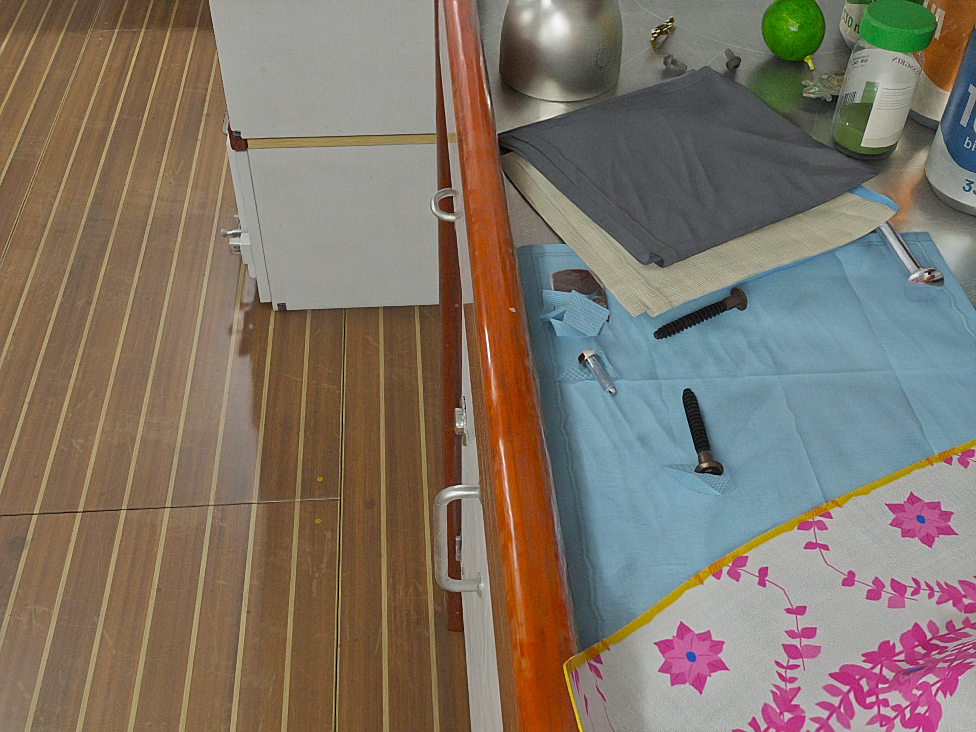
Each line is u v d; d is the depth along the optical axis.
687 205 0.608
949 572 0.445
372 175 1.763
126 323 1.920
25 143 2.324
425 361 1.863
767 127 0.669
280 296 1.928
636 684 0.406
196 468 1.684
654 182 0.624
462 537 1.300
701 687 0.406
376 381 1.827
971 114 0.589
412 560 1.567
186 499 1.640
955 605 0.435
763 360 0.537
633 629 0.424
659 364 0.533
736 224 0.590
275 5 1.548
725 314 0.561
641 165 0.637
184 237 2.099
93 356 1.859
